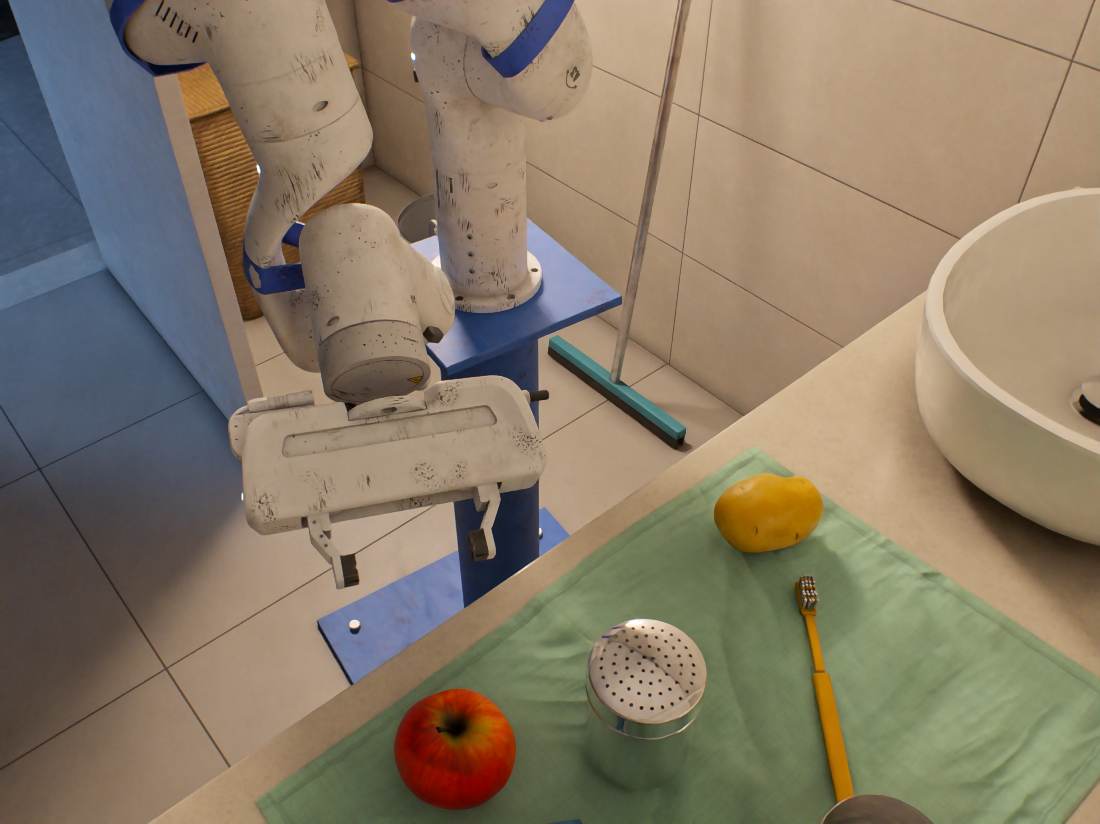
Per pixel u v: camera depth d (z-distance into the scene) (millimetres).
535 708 630
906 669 652
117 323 2222
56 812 1371
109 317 2239
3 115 3020
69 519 1782
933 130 1368
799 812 577
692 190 1811
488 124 881
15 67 3296
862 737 615
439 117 873
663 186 1868
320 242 659
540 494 1837
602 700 533
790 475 786
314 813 576
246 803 581
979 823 573
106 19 1379
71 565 1702
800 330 1761
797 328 1764
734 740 613
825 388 867
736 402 2001
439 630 675
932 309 741
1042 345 884
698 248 1873
